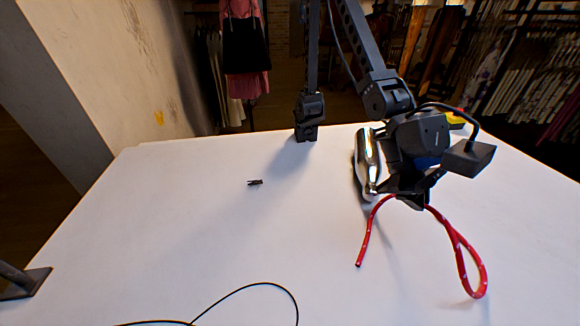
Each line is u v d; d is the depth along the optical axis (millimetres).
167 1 1538
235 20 1364
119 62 967
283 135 926
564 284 430
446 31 1250
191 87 1900
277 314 401
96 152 871
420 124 340
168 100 1427
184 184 692
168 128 1395
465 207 591
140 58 1137
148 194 659
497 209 583
